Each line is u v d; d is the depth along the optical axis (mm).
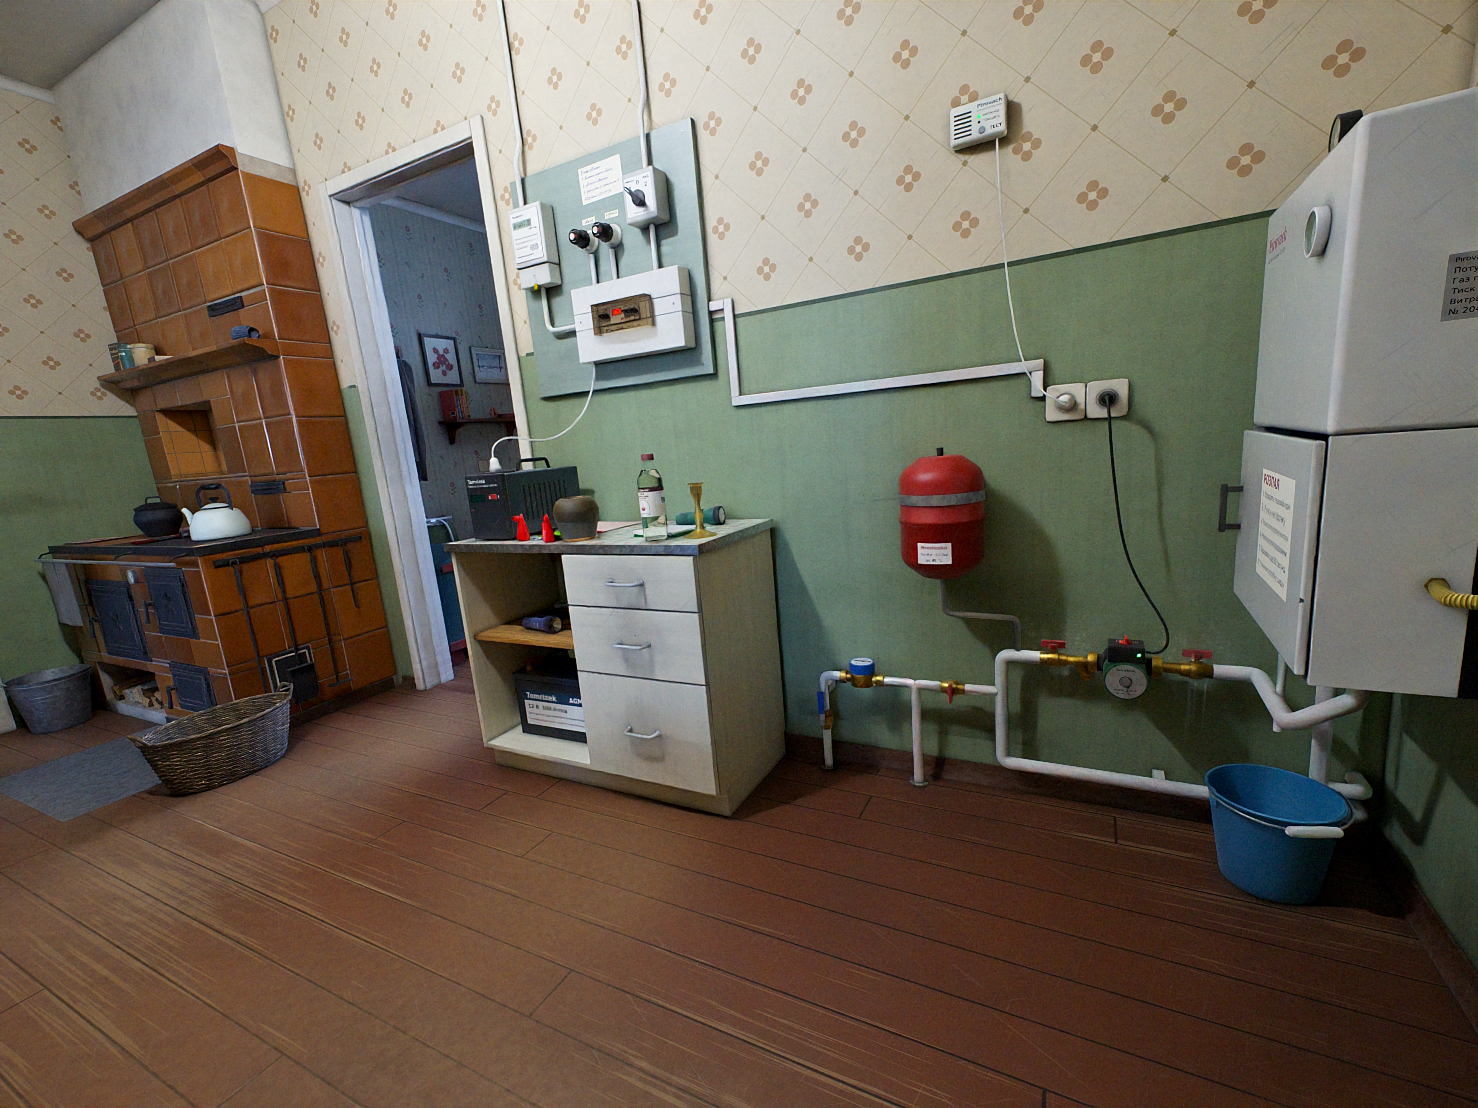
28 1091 1167
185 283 2808
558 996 1250
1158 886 1400
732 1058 1096
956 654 1810
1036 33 1441
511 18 2045
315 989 1323
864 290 1720
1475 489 768
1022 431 1615
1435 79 1192
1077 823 1630
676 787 1850
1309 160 1285
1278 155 1304
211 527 2610
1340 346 796
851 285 1733
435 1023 1216
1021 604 1702
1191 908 1334
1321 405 842
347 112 2455
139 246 2914
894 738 1951
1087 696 1675
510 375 2338
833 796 1838
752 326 1887
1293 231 989
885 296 1699
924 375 1681
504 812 1905
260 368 2699
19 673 2972
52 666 3062
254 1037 1226
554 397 2284
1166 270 1420
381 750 2396
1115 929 1296
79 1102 1135
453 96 2212
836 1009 1169
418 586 2941
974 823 1663
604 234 1948
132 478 3294
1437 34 1181
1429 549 796
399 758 2318
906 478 1588
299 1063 1163
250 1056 1187
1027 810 1699
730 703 1772
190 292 2812
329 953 1417
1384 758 1425
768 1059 1088
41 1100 1147
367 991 1305
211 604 2428
